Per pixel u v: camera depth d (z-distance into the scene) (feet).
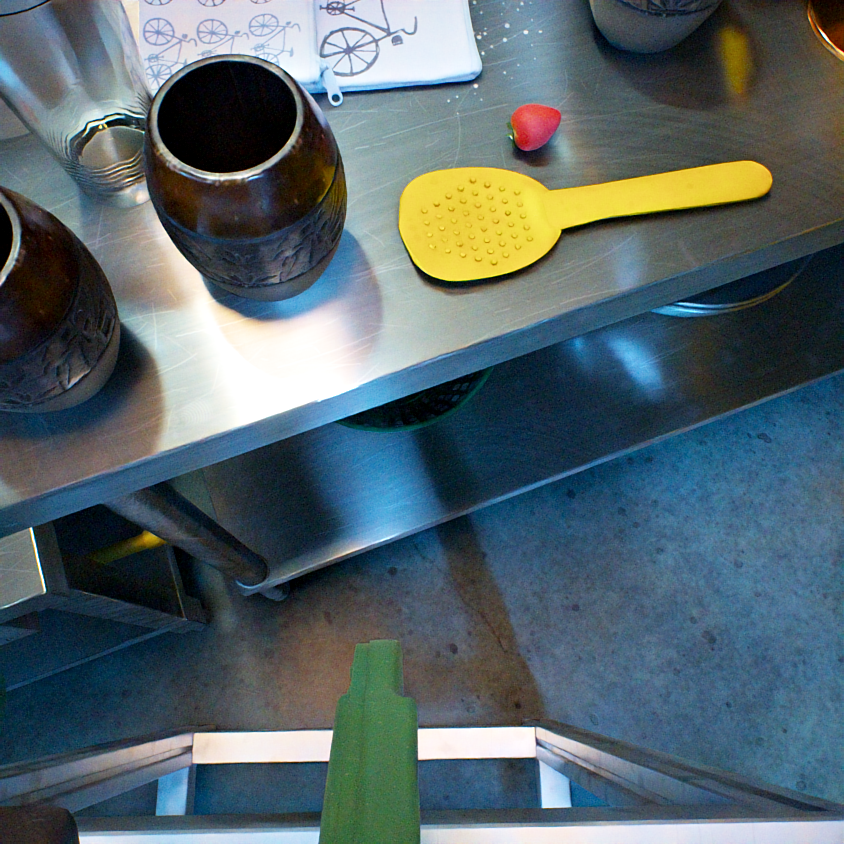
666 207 1.400
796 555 3.855
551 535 3.873
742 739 3.582
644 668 3.676
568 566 3.825
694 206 1.408
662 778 1.562
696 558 3.845
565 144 1.472
